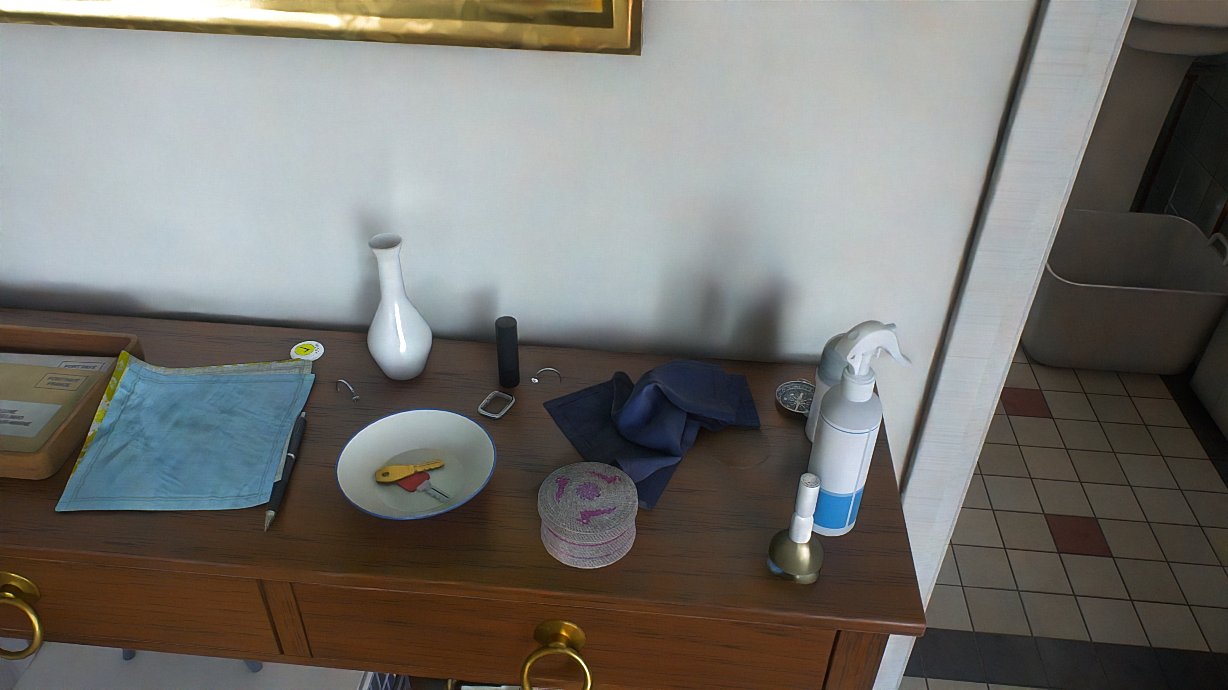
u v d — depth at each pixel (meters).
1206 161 2.433
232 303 0.964
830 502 0.718
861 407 0.670
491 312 0.941
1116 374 2.220
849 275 0.877
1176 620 1.655
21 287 0.977
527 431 0.833
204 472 0.778
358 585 0.708
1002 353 0.899
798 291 0.893
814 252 0.866
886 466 0.806
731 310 0.913
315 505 0.757
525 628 0.747
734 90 0.781
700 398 0.855
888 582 0.706
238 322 0.978
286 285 0.944
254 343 0.929
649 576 0.706
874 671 0.738
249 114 0.834
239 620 0.776
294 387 0.869
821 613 0.682
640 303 0.918
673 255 0.882
